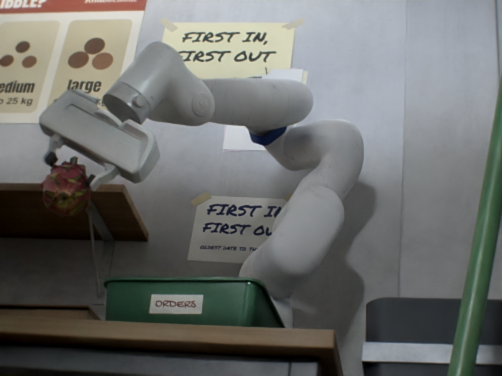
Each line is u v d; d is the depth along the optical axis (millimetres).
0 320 1285
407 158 1913
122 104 1566
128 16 2332
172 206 2055
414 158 1911
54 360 1281
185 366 1253
